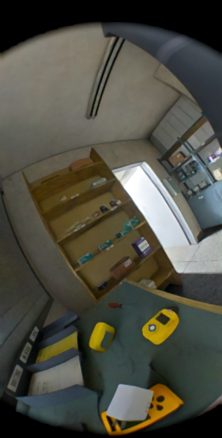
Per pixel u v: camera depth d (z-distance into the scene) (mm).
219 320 115
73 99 740
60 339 272
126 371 118
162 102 1206
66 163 1483
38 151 1175
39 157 1281
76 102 798
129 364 135
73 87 585
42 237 1173
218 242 1469
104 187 1363
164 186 2025
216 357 56
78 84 571
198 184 1851
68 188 1394
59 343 250
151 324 191
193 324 151
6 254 573
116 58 314
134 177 2462
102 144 1804
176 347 126
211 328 114
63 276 1150
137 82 727
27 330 317
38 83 361
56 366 146
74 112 927
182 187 2261
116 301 429
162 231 2658
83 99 796
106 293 992
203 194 1738
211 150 1400
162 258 1417
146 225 1361
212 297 802
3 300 315
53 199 1299
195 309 183
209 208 1757
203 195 1748
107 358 171
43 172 1339
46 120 828
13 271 552
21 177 1217
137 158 1987
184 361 87
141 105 1200
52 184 1138
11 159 965
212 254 1372
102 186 1297
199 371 53
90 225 1254
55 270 1138
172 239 2491
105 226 1435
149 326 189
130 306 349
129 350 174
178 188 2026
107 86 714
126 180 3960
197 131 1381
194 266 1483
